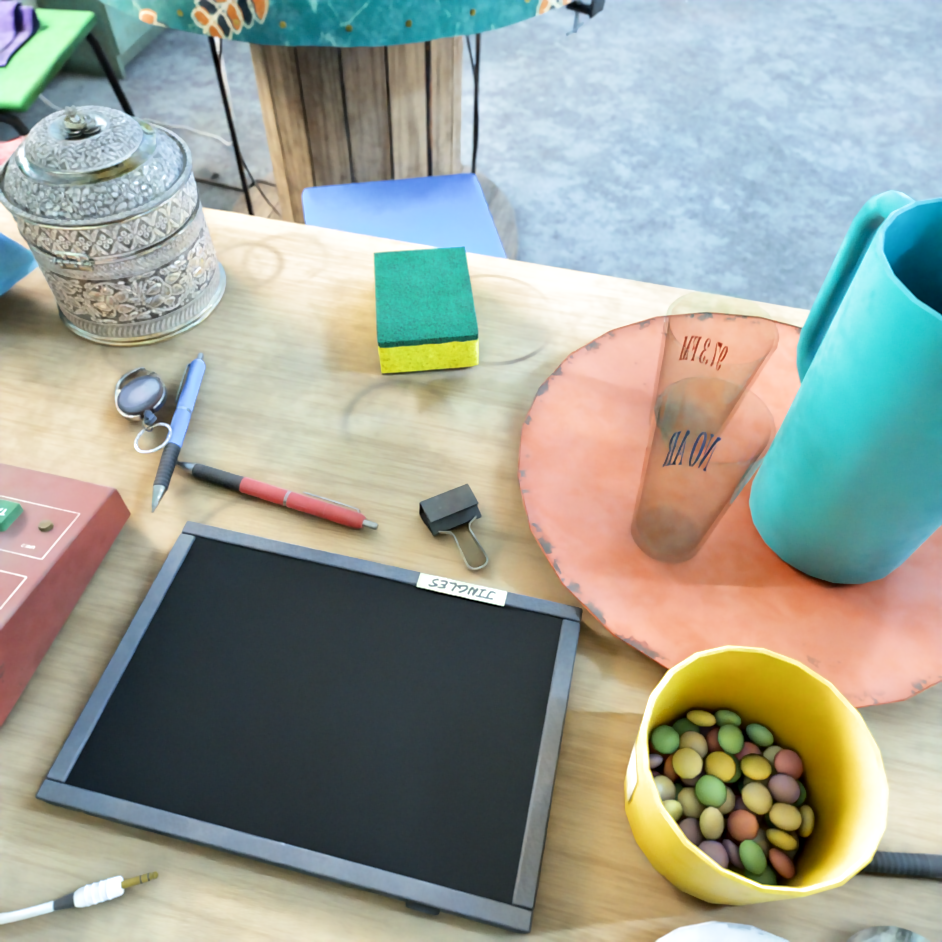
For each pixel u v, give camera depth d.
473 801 0.363
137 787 0.363
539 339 0.569
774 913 0.347
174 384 0.532
